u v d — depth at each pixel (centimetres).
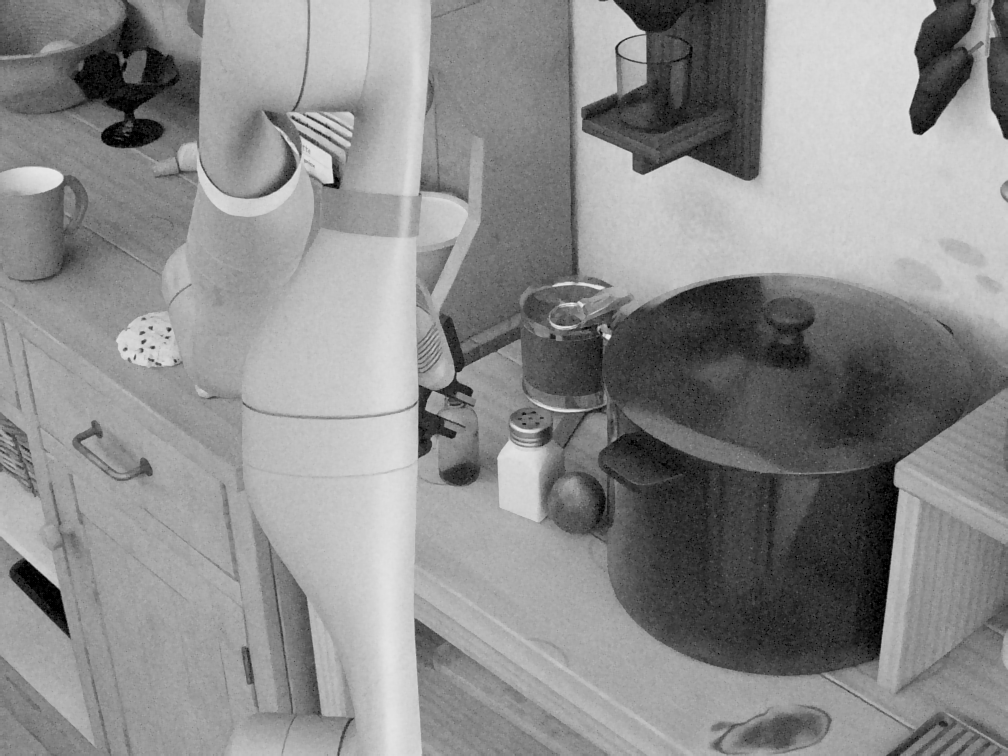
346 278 93.5
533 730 185.0
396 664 97.8
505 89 186.8
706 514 145.7
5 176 210.3
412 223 94.2
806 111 171.5
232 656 203.2
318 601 96.8
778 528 144.1
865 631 151.4
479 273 195.0
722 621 150.7
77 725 262.9
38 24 258.5
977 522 134.4
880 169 167.6
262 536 187.9
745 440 142.8
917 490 137.8
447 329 142.7
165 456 195.0
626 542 155.4
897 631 147.2
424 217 208.4
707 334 153.0
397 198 93.1
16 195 211.8
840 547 145.3
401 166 93.0
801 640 150.2
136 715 236.1
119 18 247.6
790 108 172.9
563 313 183.7
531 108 190.5
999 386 167.2
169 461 194.7
